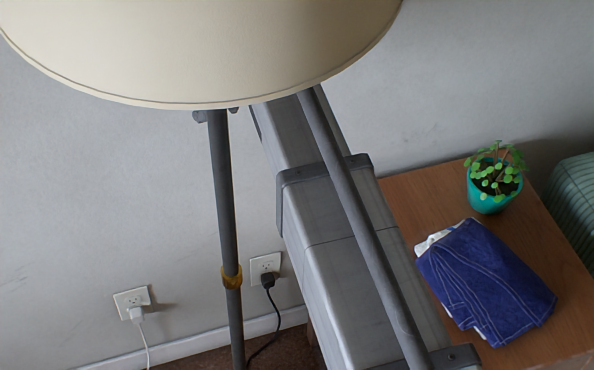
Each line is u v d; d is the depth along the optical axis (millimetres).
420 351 459
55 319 1534
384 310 518
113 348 1703
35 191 1218
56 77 528
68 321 1554
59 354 1649
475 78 1337
